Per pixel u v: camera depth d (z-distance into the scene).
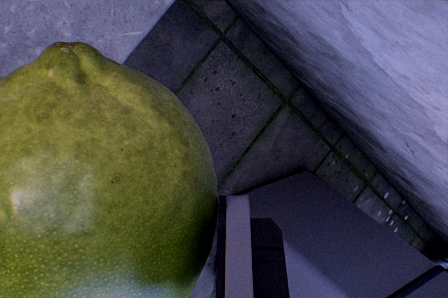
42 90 0.119
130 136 0.120
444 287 1.884
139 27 0.457
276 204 2.073
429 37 0.889
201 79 1.741
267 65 1.906
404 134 1.630
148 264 0.121
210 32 1.684
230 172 2.020
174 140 0.127
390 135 1.780
